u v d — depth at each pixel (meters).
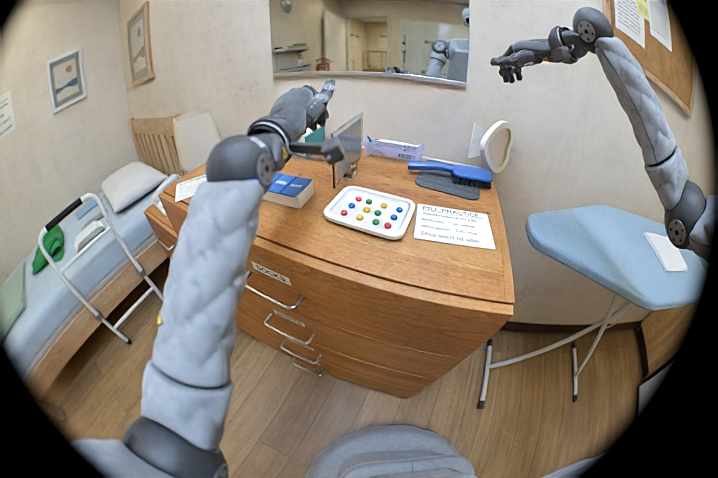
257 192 0.200
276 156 0.232
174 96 1.005
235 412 0.600
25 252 0.444
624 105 0.130
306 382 0.779
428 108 0.595
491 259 0.324
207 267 0.148
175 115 1.014
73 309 0.468
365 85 0.634
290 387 0.751
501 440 0.377
